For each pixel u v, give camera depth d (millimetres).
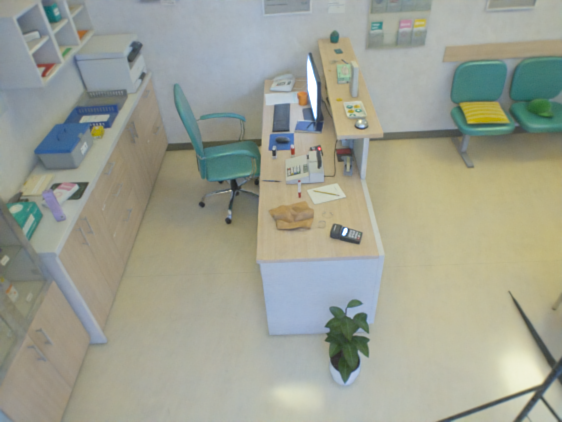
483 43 3817
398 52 3871
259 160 3552
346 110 2747
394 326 2810
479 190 3788
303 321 2708
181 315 2974
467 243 3322
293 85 3899
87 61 3432
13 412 1986
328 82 3116
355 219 2515
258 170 3448
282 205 2619
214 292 3108
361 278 2422
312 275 2405
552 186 3771
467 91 3989
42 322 2241
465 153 4169
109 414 2484
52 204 2346
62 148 2720
